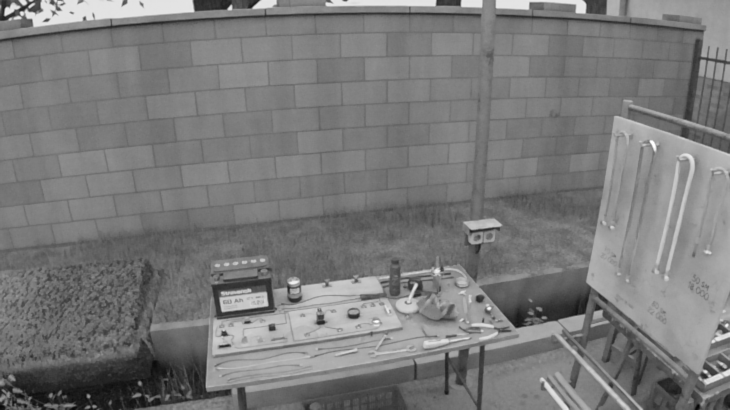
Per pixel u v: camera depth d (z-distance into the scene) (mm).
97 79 3568
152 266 3658
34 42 3332
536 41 4367
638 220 1590
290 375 1689
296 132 4141
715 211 1266
